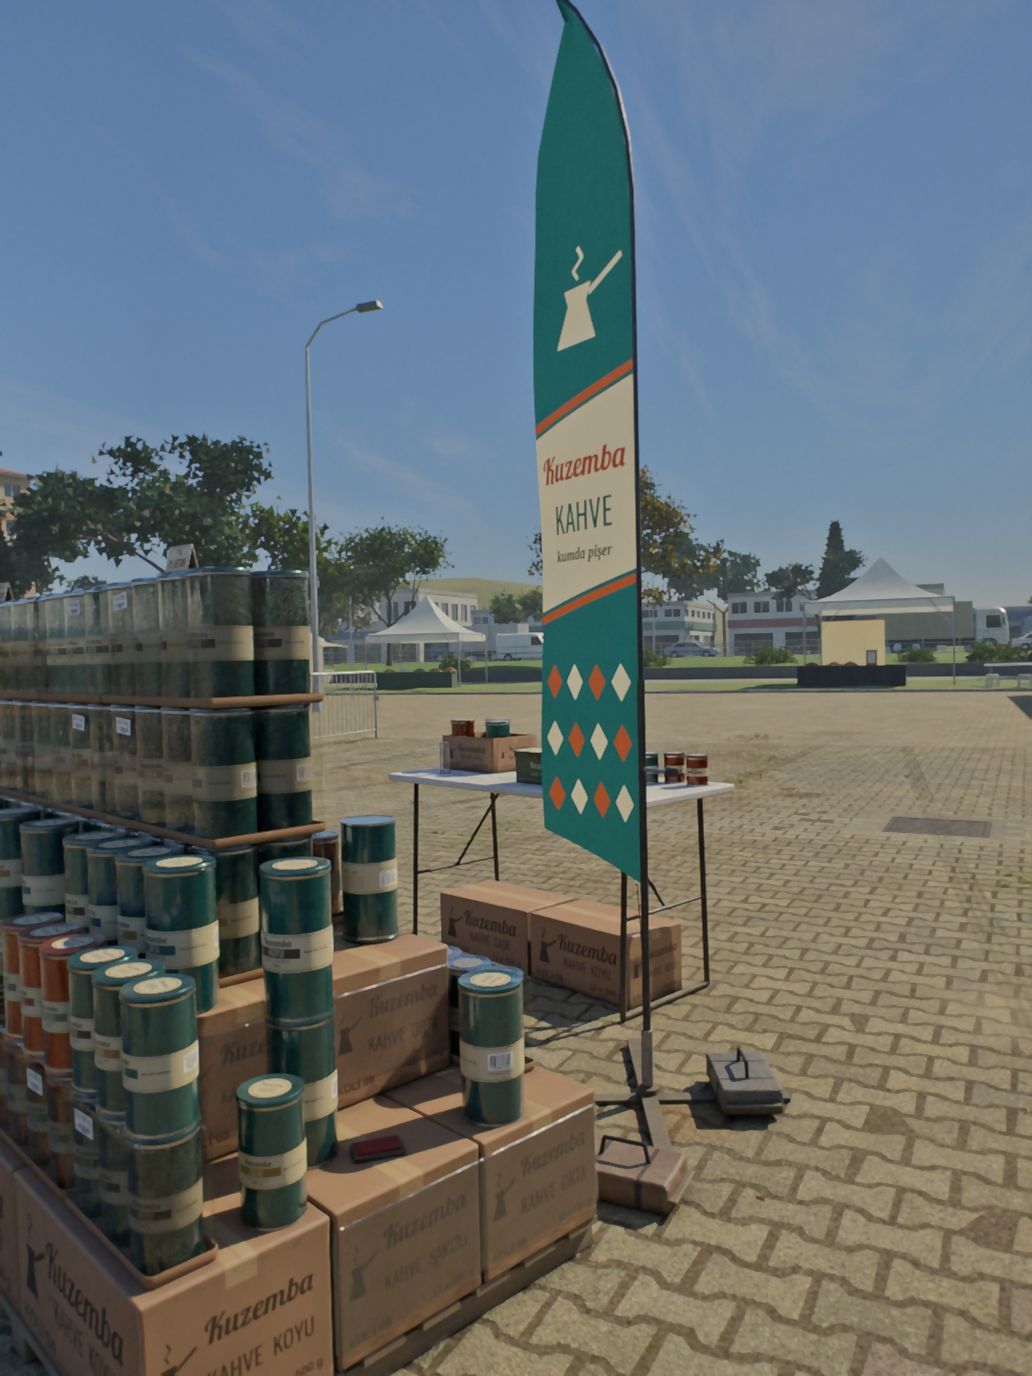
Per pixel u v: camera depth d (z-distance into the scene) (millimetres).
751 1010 3502
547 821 3135
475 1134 1913
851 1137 2576
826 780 9622
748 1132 2614
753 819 7505
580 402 2911
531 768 3821
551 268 3025
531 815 7905
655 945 3619
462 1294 1851
